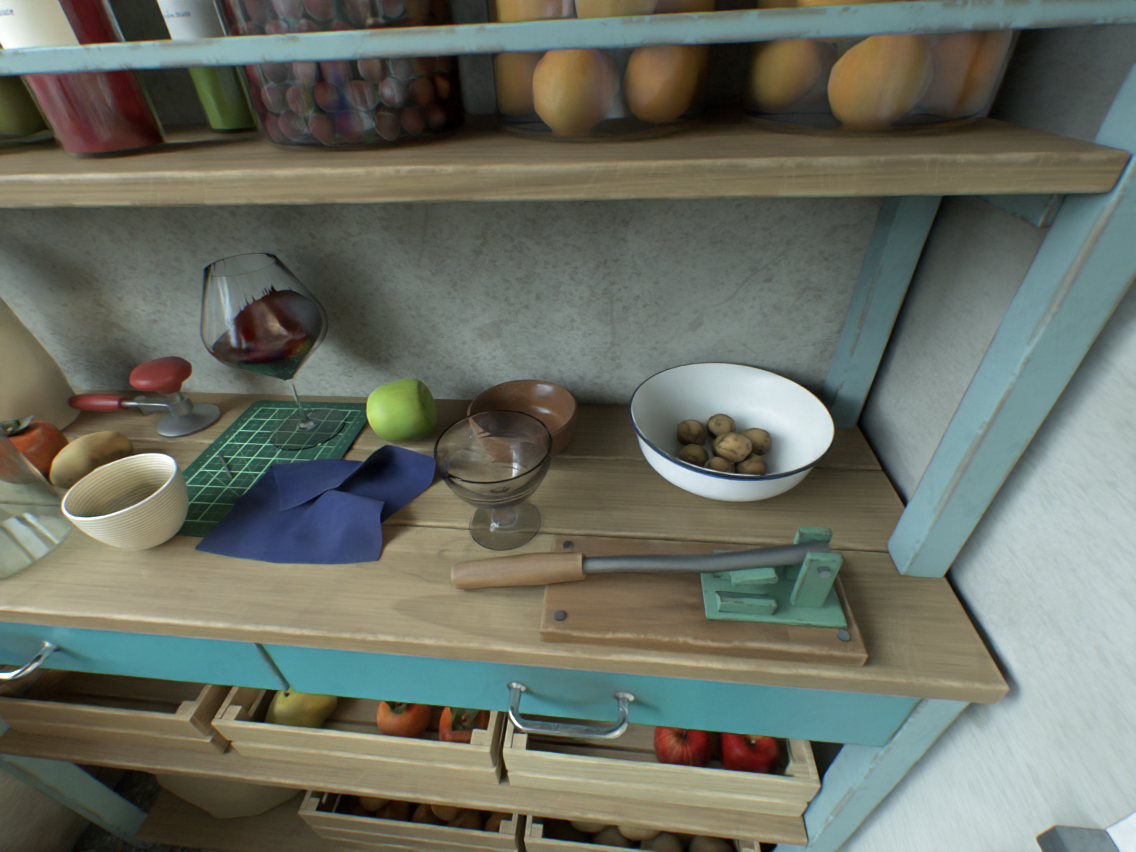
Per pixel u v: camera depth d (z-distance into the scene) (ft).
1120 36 1.066
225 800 3.009
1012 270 1.338
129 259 2.091
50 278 2.183
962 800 1.457
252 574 1.585
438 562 1.594
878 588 1.461
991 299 1.411
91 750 2.444
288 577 1.571
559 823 3.070
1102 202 0.899
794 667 1.290
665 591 1.411
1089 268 0.946
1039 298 1.027
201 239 2.006
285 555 1.632
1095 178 0.867
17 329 2.081
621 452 1.980
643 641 1.313
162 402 2.195
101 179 1.047
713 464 1.747
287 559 1.619
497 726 2.180
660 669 1.338
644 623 1.337
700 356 2.080
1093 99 1.122
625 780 2.082
